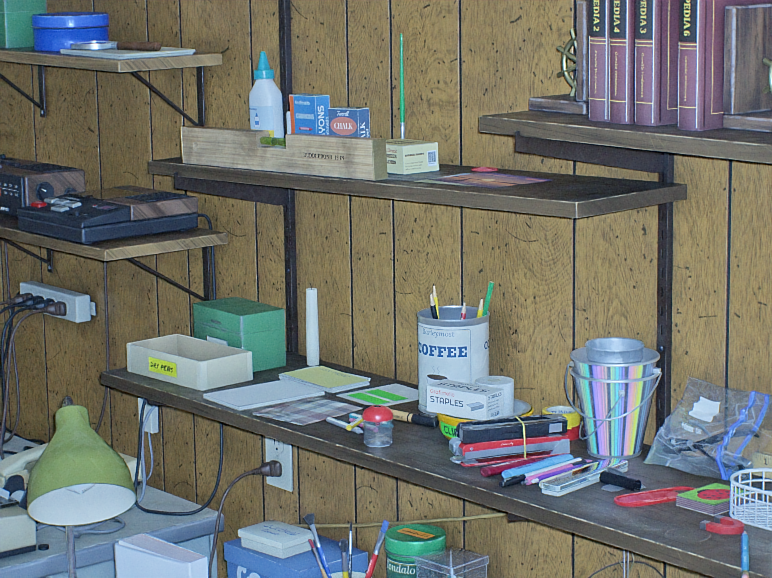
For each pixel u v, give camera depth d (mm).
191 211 3368
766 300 2515
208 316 3180
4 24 3498
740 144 2166
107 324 3708
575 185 2605
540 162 2793
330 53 3119
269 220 3301
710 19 2265
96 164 3691
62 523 2909
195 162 3071
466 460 2598
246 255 3364
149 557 2804
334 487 3261
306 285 3247
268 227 3306
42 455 2845
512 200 2527
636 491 2467
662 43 2326
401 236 3046
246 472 3324
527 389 2876
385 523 3100
